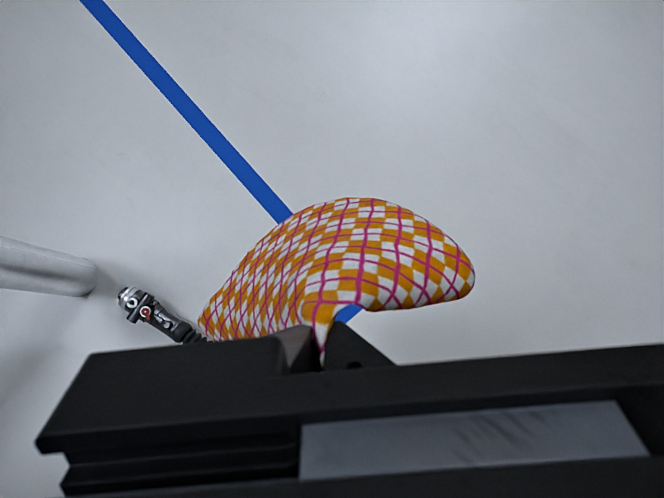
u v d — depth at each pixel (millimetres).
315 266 152
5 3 565
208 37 564
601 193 547
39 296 518
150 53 560
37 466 493
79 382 75
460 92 561
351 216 192
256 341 78
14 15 563
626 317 527
